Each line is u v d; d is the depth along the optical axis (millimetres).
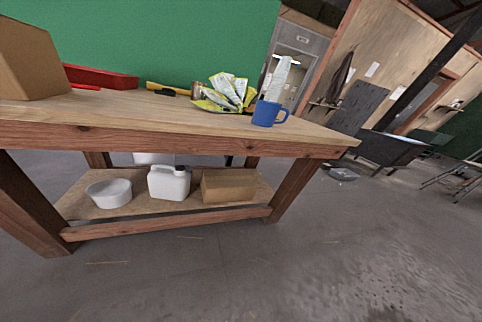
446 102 3298
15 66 285
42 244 600
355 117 2822
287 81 6708
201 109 598
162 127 375
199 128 403
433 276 948
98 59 774
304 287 758
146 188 916
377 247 1074
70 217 668
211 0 747
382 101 2735
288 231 1056
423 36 2146
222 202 924
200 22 788
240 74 1005
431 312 762
